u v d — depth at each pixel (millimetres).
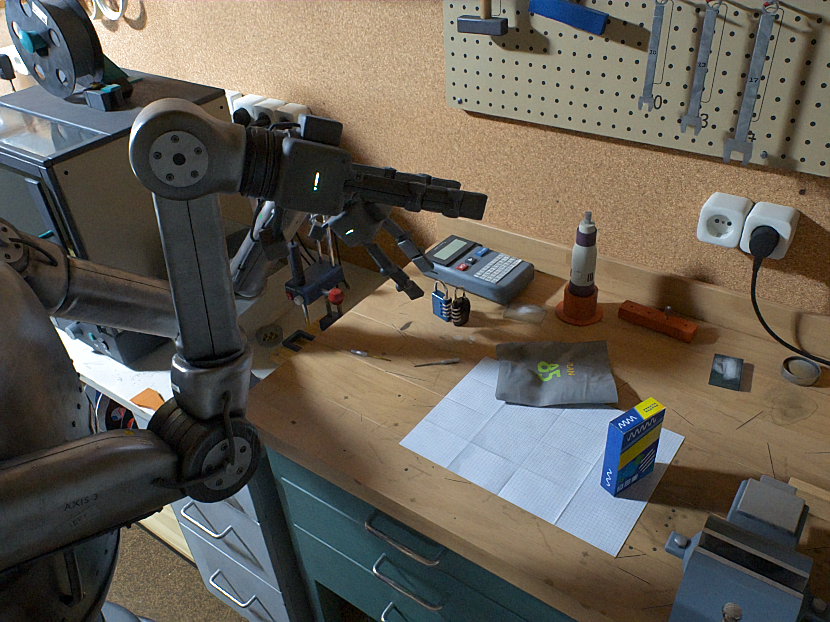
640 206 1184
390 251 1617
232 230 1532
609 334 1189
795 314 1099
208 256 690
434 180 723
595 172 1201
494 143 1291
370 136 1465
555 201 1279
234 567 1541
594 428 1014
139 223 1334
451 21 1182
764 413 1019
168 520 1892
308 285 1323
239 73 1603
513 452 986
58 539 650
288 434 1042
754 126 987
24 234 953
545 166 1253
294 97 1538
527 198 1312
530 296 1294
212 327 723
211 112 1393
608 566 833
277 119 1532
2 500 607
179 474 729
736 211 1040
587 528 877
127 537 1997
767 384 1068
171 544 1837
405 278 1153
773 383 1069
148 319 1102
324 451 1010
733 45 949
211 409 740
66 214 1208
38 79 1393
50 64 1336
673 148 1098
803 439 975
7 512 607
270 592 1483
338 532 1143
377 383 1123
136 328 1111
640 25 1006
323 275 1348
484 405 1066
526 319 1237
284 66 1506
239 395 762
